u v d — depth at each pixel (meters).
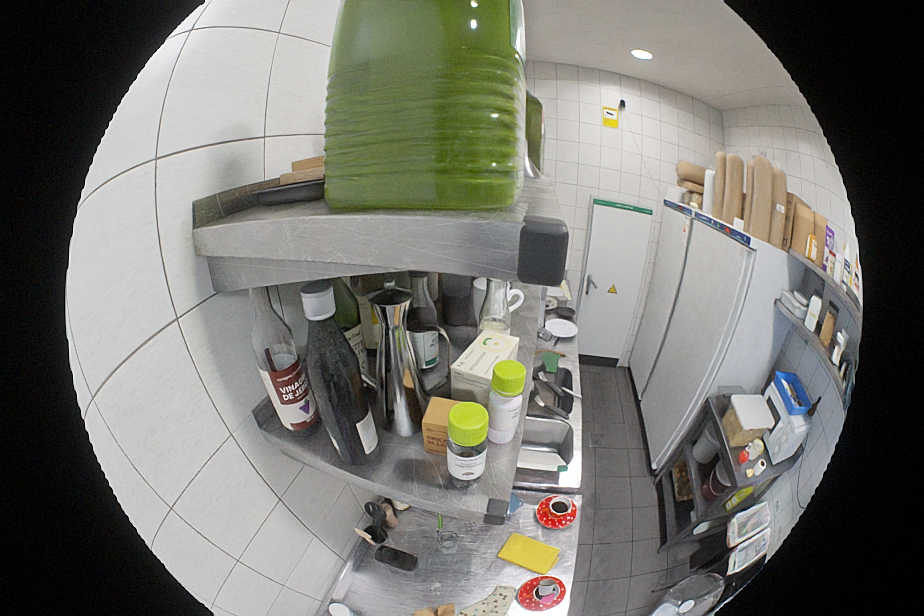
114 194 0.099
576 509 0.879
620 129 2.114
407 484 0.342
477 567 0.704
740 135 1.403
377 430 0.426
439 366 0.578
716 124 1.693
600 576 1.076
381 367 0.393
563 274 0.171
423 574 0.670
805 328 0.654
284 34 0.252
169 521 0.132
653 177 2.207
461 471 0.316
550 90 2.131
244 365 0.367
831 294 0.524
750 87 0.757
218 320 0.314
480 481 0.351
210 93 0.191
